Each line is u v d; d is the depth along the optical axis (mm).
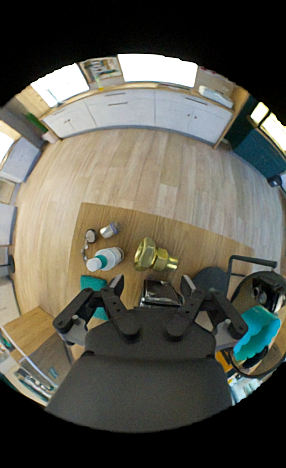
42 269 1201
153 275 282
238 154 716
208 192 937
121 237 290
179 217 986
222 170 892
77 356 335
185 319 51
